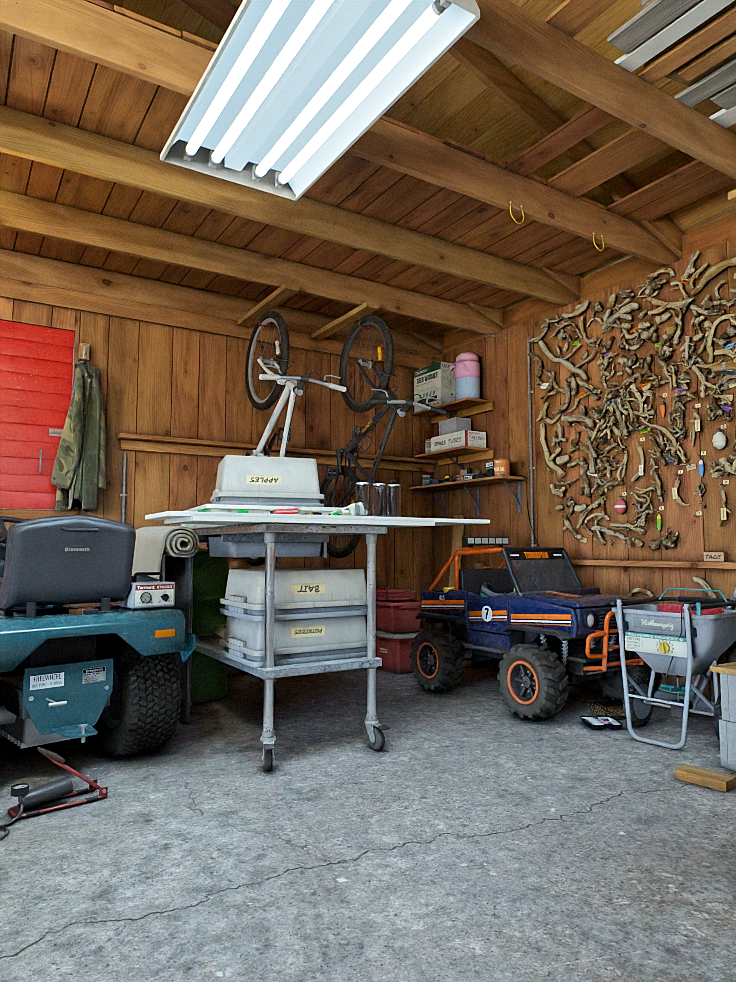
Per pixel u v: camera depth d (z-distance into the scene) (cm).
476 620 401.7
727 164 291.3
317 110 238.7
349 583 306.4
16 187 341.4
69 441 410.8
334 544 520.1
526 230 389.0
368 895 172.3
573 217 349.5
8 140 277.6
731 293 358.9
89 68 256.6
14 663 232.1
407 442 564.1
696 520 370.5
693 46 245.2
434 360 581.2
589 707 375.4
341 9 198.0
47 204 354.4
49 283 424.1
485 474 493.5
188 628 343.2
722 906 166.4
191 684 367.5
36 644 237.6
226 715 358.4
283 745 303.9
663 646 303.0
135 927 157.6
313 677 463.8
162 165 311.8
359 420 540.2
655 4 226.5
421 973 140.5
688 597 344.5
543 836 207.5
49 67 255.9
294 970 141.5
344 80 236.4
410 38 205.0
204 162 275.5
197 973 140.5
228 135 254.2
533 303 493.7
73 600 261.5
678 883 178.0
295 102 248.1
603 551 422.6
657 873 183.5
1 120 276.6
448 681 405.3
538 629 349.6
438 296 491.3
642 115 260.3
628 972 140.6
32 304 417.7
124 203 357.8
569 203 348.6
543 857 193.4
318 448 518.5
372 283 462.5
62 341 425.8
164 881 179.5
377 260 429.6
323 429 522.0
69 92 270.1
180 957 146.0
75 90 268.9
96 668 261.9
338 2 198.0
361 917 162.0
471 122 362.5
